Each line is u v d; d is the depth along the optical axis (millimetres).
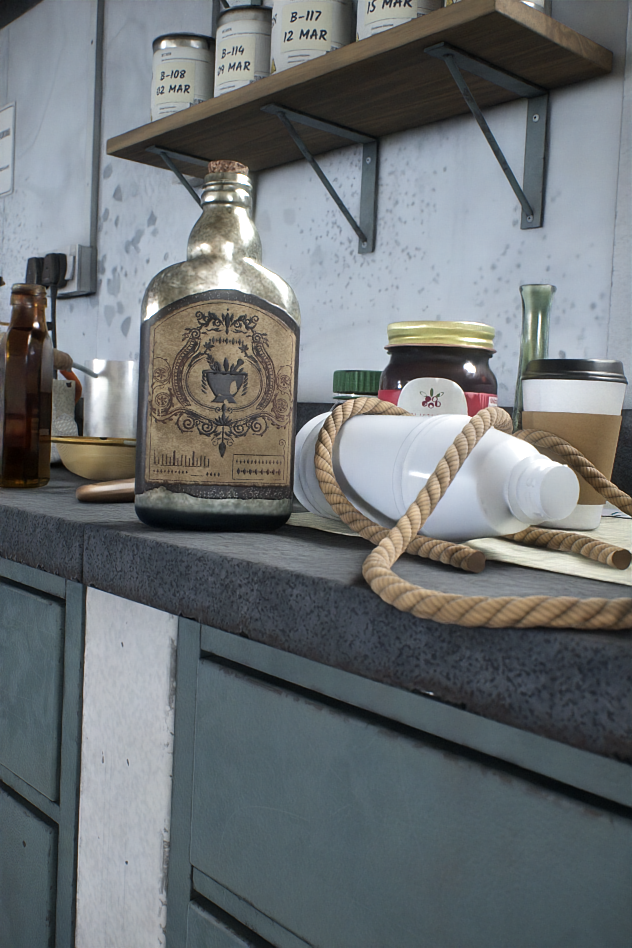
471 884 348
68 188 1875
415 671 334
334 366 1291
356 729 394
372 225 1225
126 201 1707
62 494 693
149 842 524
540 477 415
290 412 511
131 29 1693
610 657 276
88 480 849
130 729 539
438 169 1150
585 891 312
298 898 422
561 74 979
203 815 477
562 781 323
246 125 1197
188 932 488
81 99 1834
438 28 887
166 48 1304
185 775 497
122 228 1717
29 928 630
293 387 512
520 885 332
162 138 1269
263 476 504
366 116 1140
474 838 347
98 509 597
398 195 1200
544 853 324
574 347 1007
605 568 425
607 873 306
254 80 1205
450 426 465
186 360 490
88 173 1781
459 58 939
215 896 478
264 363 500
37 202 1980
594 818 309
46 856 611
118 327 1729
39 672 618
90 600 574
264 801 440
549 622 292
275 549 448
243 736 452
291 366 509
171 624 507
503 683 305
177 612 448
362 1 1031
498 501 433
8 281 2090
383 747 382
